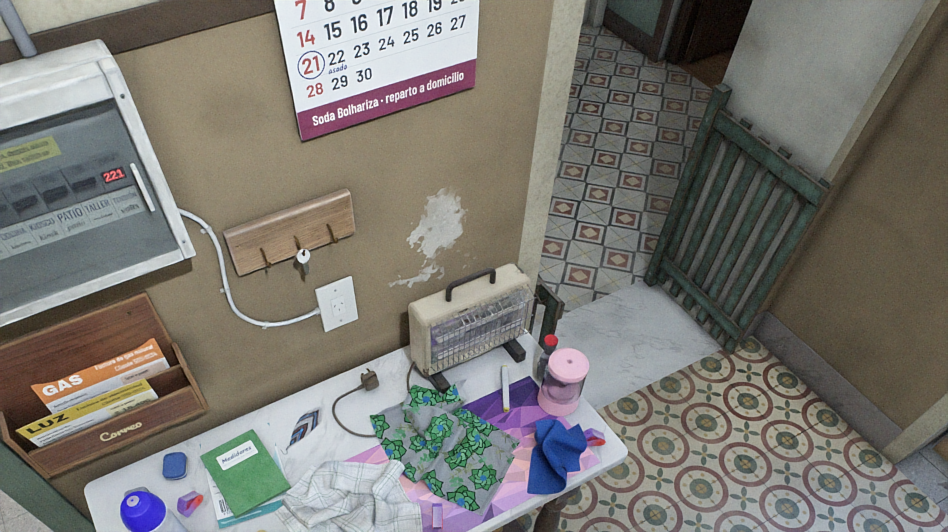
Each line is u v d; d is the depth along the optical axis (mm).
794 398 2345
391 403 1366
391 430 1322
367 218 1131
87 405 1041
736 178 2075
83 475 1275
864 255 1961
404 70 934
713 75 3469
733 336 2329
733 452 2228
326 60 867
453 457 1288
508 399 1352
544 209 1345
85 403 1032
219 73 823
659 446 2244
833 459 2210
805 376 2359
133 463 1297
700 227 2268
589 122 3246
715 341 2488
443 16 899
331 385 1392
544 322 1641
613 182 2994
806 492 2145
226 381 1272
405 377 1401
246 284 1112
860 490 2147
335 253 1157
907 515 2098
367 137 1004
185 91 820
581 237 2799
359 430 1331
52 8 690
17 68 696
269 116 901
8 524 2113
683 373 2408
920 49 1561
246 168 945
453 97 1024
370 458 1295
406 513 1221
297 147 959
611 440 1313
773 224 1988
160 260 904
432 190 1154
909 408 2051
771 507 2118
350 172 1039
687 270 2420
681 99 3350
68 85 684
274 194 1002
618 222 2848
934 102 1620
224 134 889
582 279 2666
